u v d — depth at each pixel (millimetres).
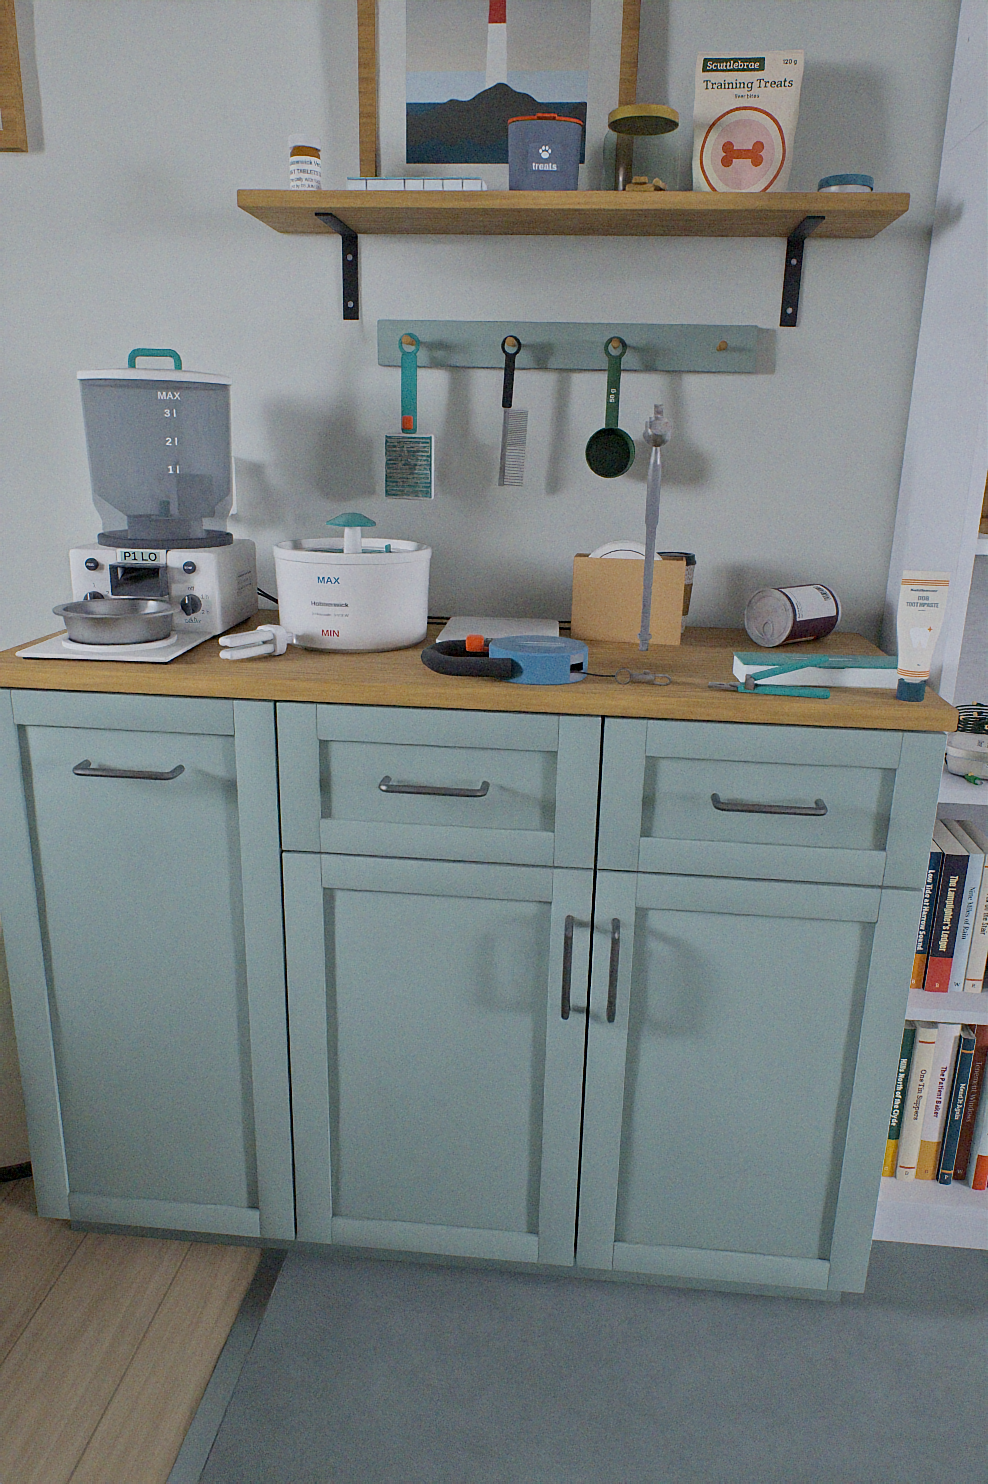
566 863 1154
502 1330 1299
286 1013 1249
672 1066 1221
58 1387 1207
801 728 1087
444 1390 1215
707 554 1491
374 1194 1312
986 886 1339
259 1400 1197
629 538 1495
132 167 1420
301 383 1478
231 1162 1320
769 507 1464
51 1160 1337
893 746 1083
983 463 1147
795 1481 1119
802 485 1452
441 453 1487
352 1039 1252
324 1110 1276
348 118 1378
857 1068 1191
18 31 1387
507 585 1530
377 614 1252
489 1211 1303
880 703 1080
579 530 1498
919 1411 1204
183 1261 1394
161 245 1445
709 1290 1368
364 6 1318
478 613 1546
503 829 1152
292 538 1542
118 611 1290
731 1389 1226
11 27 1373
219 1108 1298
